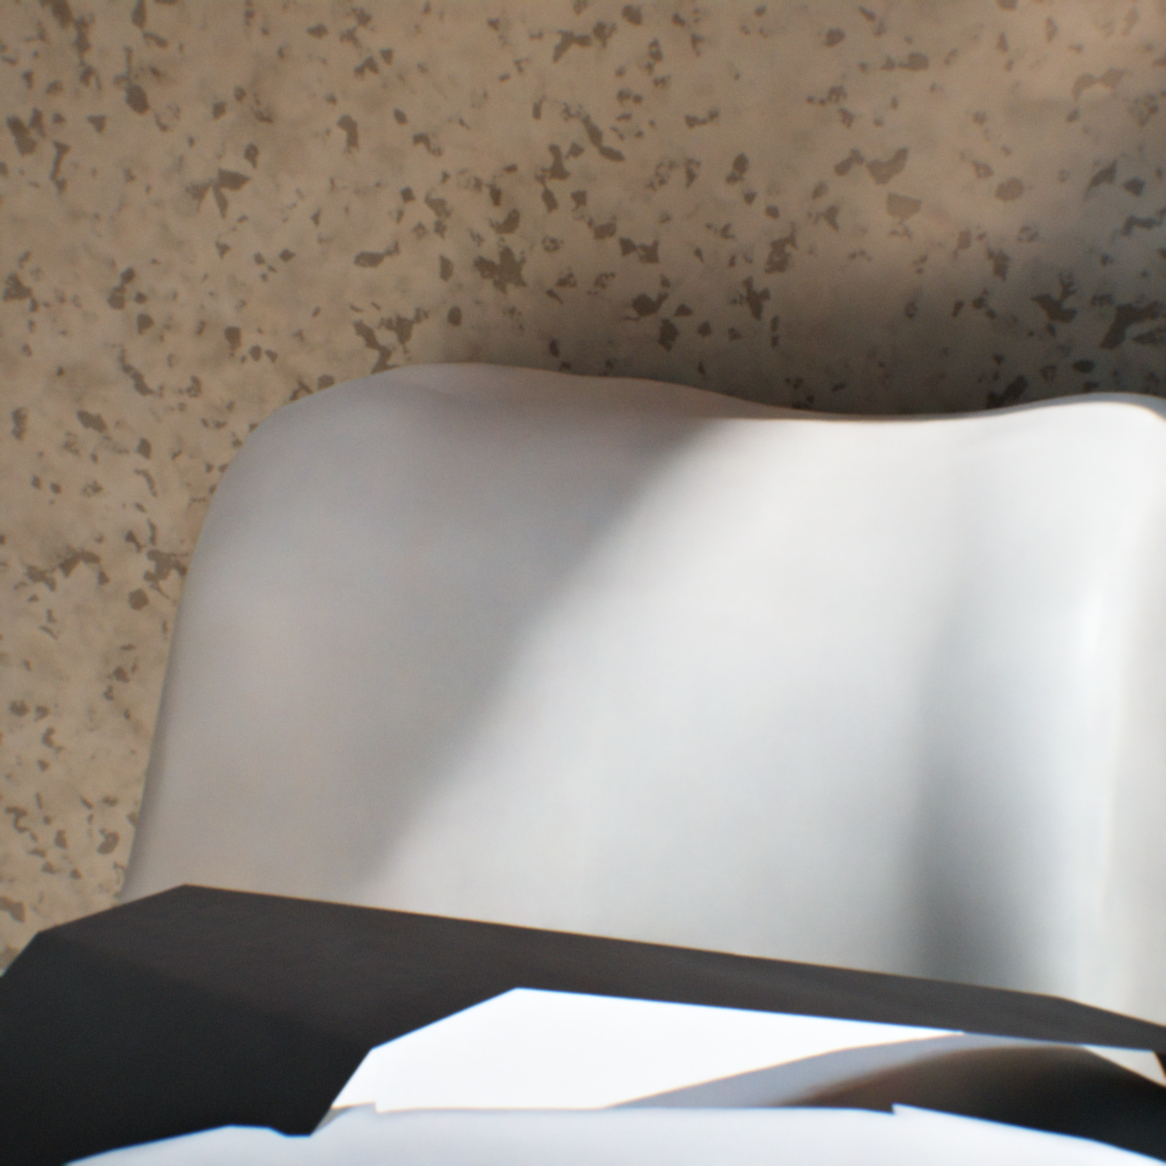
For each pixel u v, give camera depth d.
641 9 0.206
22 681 0.243
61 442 0.234
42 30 0.223
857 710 0.148
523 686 0.157
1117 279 0.200
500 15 0.210
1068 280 0.201
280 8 0.216
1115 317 0.201
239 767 0.159
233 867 0.158
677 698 0.153
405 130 0.215
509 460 0.168
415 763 0.157
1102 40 0.195
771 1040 0.083
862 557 0.154
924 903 0.144
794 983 0.067
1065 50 0.197
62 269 0.229
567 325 0.215
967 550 0.150
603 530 0.162
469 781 0.156
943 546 0.152
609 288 0.213
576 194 0.212
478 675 0.157
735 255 0.209
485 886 0.154
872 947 0.146
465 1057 0.081
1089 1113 0.083
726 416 0.177
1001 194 0.201
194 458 0.230
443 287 0.218
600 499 0.164
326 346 0.223
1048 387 0.204
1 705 0.244
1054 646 0.142
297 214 0.220
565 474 0.166
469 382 0.184
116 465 0.233
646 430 0.173
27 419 0.235
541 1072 0.079
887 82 0.201
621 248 0.212
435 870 0.155
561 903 0.153
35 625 0.240
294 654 0.160
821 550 0.156
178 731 0.163
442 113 0.214
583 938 0.066
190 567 0.170
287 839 0.157
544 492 0.165
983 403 0.206
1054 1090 0.084
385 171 0.217
